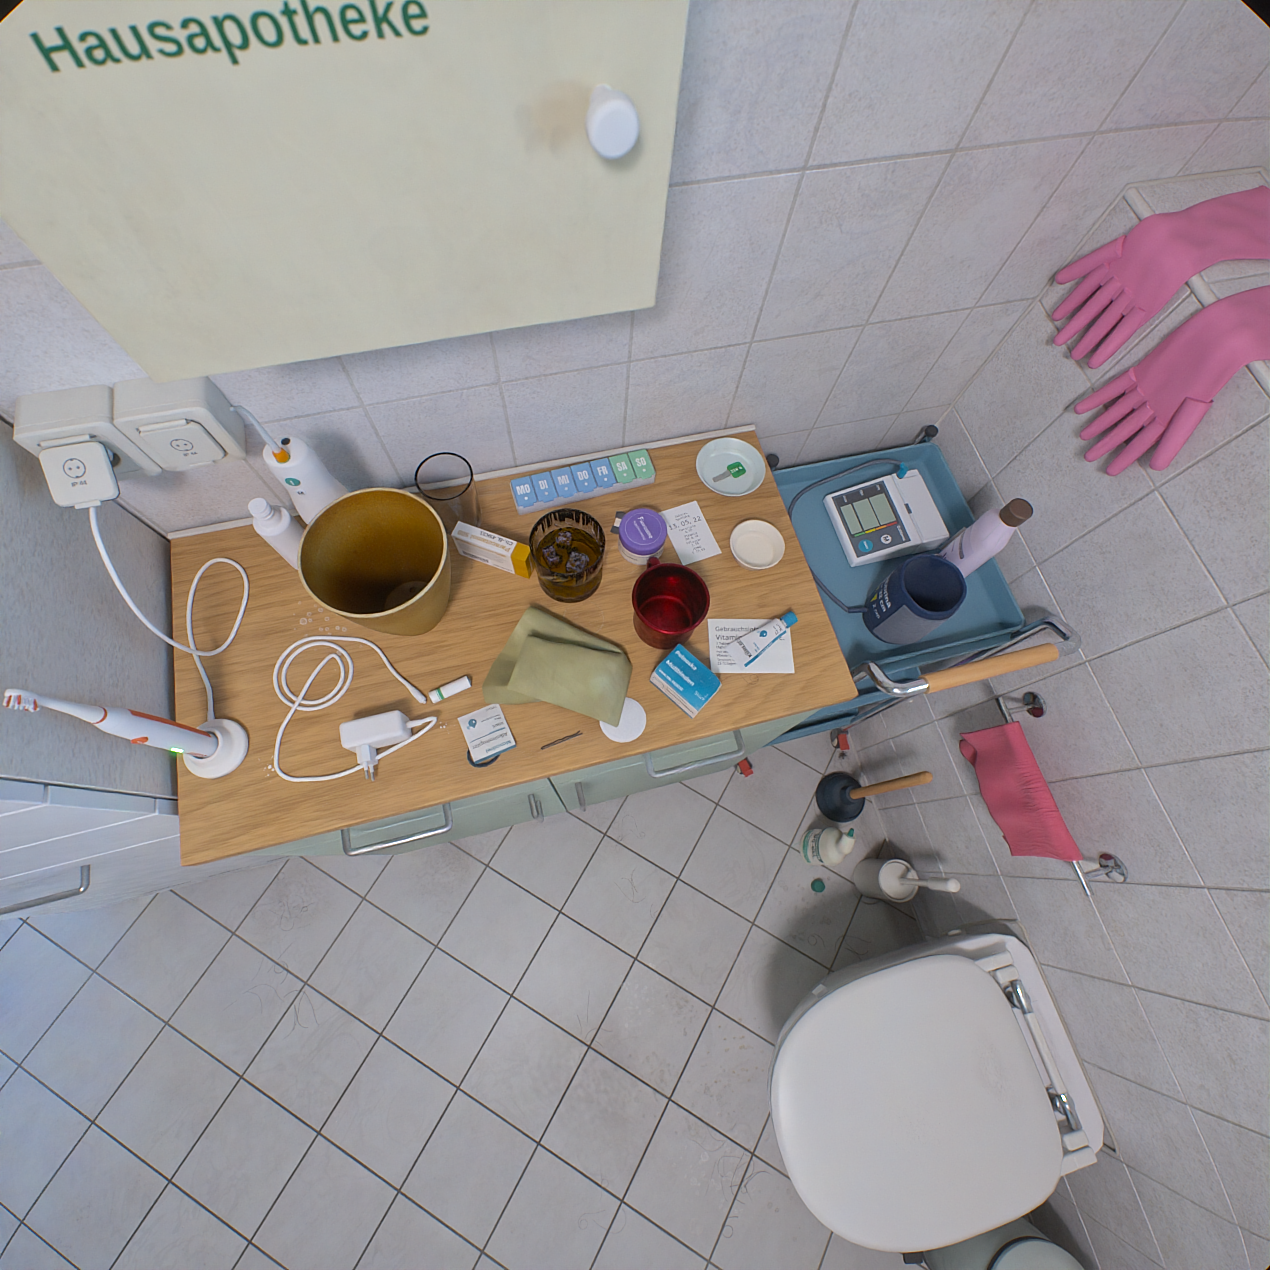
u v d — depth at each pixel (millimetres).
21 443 556
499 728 722
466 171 344
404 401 688
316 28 274
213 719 703
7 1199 1206
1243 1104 773
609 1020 1375
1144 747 794
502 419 757
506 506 826
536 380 710
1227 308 600
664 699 751
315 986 1362
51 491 562
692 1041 1370
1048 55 513
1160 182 665
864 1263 1258
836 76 487
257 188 326
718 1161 1300
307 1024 1338
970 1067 985
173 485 715
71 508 638
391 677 740
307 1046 1324
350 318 410
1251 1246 790
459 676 745
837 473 1012
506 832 1495
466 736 717
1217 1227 845
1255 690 654
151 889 1233
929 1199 926
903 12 457
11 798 498
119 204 317
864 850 1530
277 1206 1233
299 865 1442
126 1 249
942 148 567
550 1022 1367
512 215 374
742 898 1476
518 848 1484
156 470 627
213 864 1129
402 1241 1226
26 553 567
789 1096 962
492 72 305
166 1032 1318
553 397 744
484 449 801
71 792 557
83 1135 1252
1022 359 839
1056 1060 1041
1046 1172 949
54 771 542
